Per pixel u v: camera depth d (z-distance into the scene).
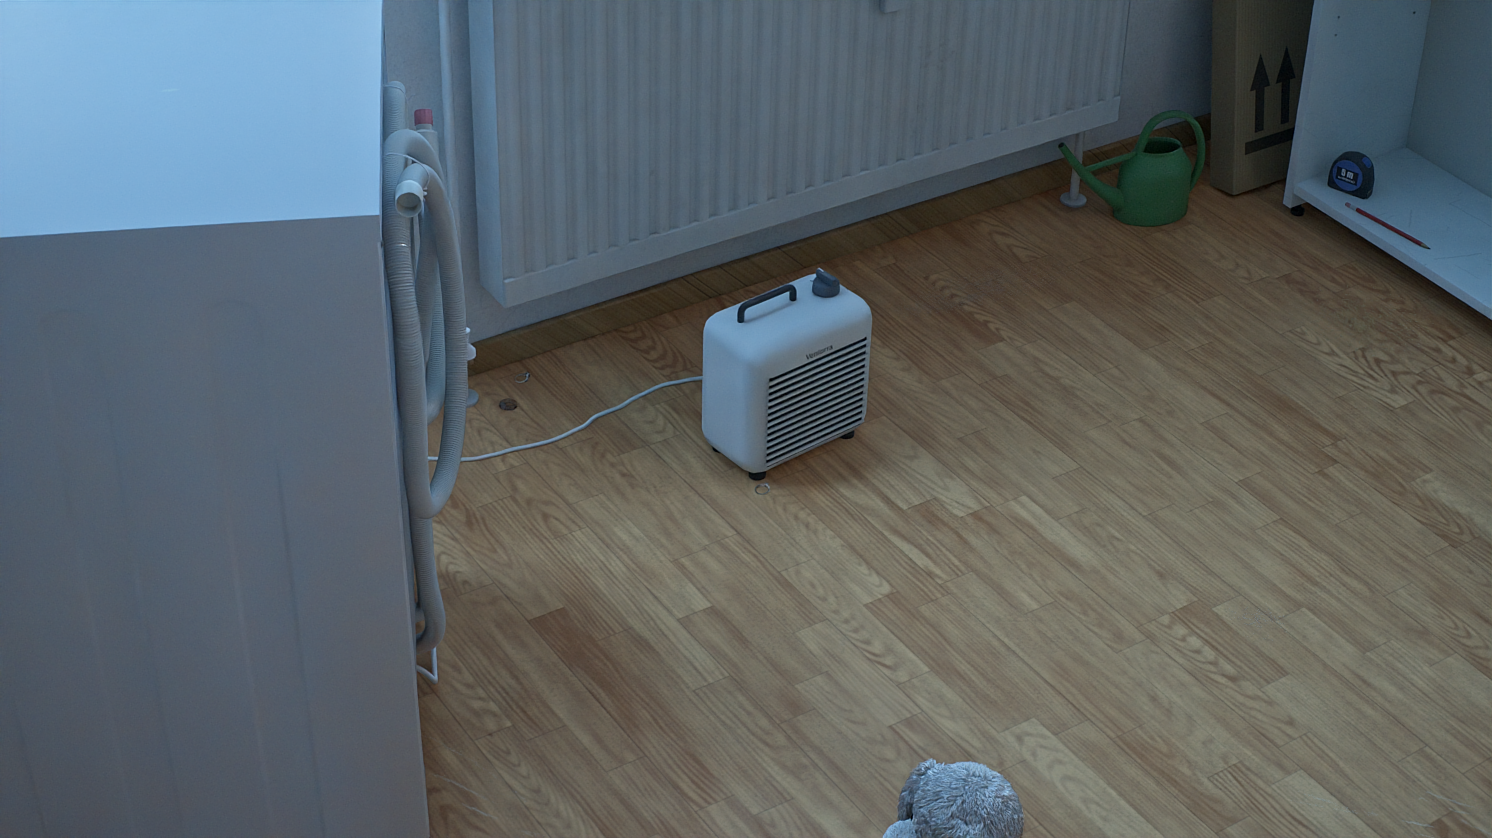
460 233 3.251
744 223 3.392
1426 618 2.958
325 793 2.407
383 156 2.225
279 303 2.061
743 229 3.397
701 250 3.517
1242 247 3.724
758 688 2.834
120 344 2.064
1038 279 3.627
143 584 2.222
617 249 3.284
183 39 2.309
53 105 2.190
